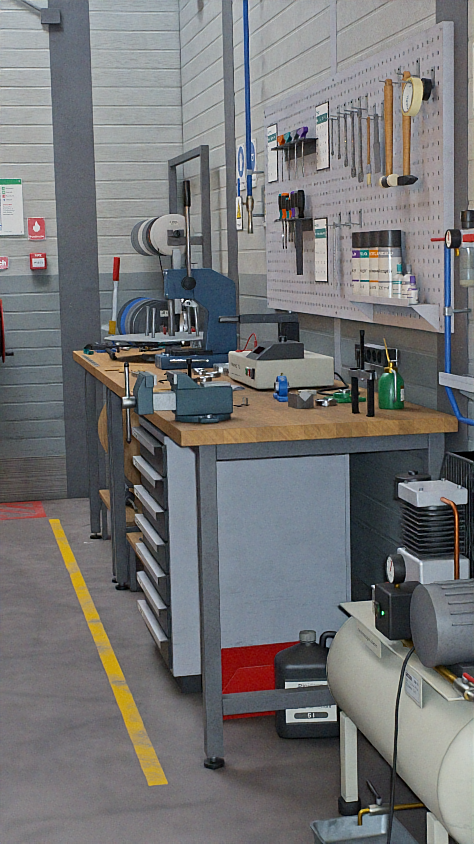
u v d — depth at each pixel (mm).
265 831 3113
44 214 7272
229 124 6136
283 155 5064
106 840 3085
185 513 4031
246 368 4366
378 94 3924
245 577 4094
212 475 3406
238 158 5971
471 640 2588
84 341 7395
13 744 3709
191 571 4057
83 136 7263
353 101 4167
